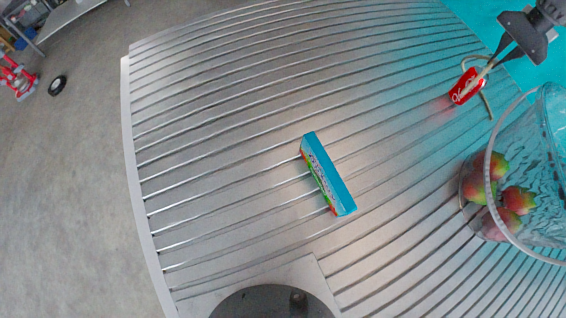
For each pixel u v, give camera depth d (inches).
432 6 25.86
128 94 19.44
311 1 24.37
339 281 13.16
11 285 34.77
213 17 23.45
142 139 17.35
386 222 14.94
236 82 19.38
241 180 16.35
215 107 18.34
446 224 14.18
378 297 12.54
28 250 40.04
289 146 16.91
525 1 13.96
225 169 16.78
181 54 21.00
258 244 14.27
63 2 85.63
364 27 22.58
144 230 14.63
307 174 16.55
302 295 11.98
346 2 24.90
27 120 58.33
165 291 12.97
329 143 17.02
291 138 17.16
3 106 63.16
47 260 39.70
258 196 15.99
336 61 20.20
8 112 61.19
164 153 16.84
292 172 16.15
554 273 10.70
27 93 62.85
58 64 69.23
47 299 35.23
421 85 19.26
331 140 17.05
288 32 21.85
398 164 16.21
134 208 15.25
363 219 14.73
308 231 14.55
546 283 10.51
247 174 16.13
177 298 12.72
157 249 14.02
